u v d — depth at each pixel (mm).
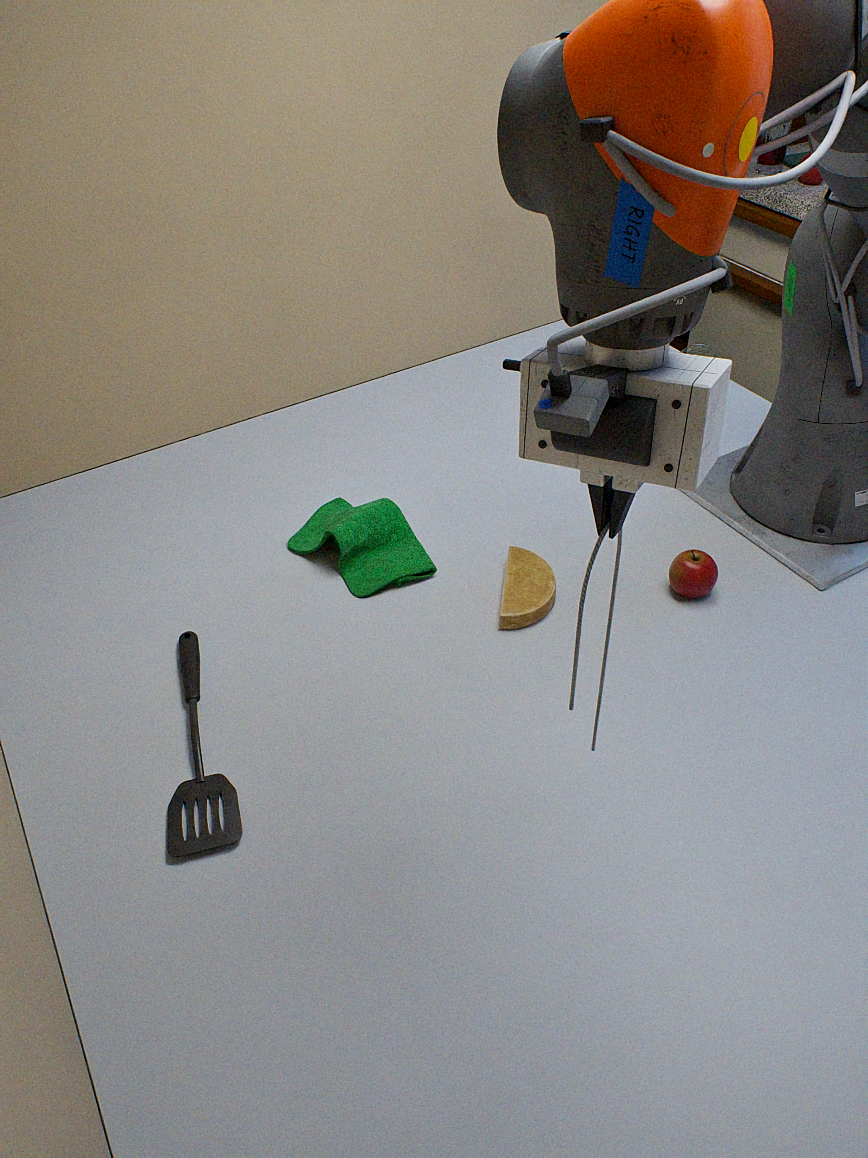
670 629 1132
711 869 880
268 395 1552
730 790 948
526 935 837
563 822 927
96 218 1249
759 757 979
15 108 1128
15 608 1209
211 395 1496
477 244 1599
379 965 820
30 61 1109
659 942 827
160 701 1073
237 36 1212
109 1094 747
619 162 497
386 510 1256
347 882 885
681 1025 771
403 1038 771
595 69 493
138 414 1447
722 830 913
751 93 496
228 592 1217
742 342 2076
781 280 1913
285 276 1444
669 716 1027
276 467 1441
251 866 902
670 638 1120
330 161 1376
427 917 854
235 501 1375
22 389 1329
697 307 572
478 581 1215
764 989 791
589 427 531
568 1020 778
